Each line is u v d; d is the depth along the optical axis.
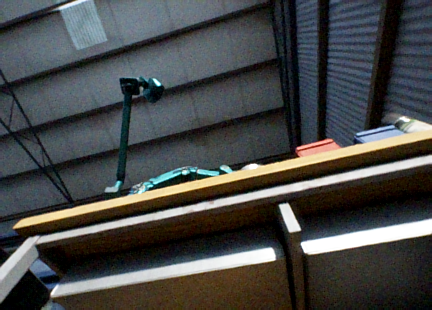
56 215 0.575
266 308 0.607
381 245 0.460
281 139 5.243
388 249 0.468
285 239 0.499
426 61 1.406
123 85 0.689
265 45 4.543
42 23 4.546
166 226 0.584
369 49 1.886
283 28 3.725
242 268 0.495
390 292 0.573
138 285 0.525
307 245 0.488
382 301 0.600
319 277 0.524
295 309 0.646
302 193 0.478
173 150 5.443
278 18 4.096
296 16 3.261
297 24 3.313
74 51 4.706
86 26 4.594
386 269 0.511
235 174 0.523
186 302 0.577
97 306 0.578
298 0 3.086
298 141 4.456
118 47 4.662
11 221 6.116
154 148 5.449
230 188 0.516
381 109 1.896
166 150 5.452
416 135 0.471
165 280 0.515
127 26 4.505
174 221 0.518
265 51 4.587
